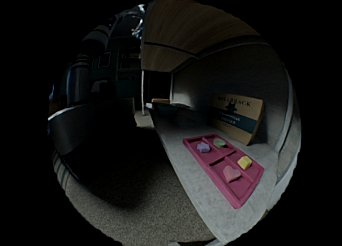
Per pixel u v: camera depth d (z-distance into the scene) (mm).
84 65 161
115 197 152
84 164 155
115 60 1303
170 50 401
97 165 199
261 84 189
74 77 139
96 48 167
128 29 792
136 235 59
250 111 163
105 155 252
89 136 172
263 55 106
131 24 638
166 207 161
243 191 63
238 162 116
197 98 654
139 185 219
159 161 343
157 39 273
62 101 508
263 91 190
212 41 239
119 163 290
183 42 299
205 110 584
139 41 1286
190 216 134
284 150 105
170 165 327
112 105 280
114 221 75
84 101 248
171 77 1000
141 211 136
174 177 270
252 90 241
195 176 103
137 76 1744
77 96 198
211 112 308
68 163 87
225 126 253
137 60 1465
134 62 1535
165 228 98
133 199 166
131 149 396
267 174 73
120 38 999
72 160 99
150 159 348
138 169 284
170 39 277
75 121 115
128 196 171
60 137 61
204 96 571
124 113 384
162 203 172
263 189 51
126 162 305
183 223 114
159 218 126
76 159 118
